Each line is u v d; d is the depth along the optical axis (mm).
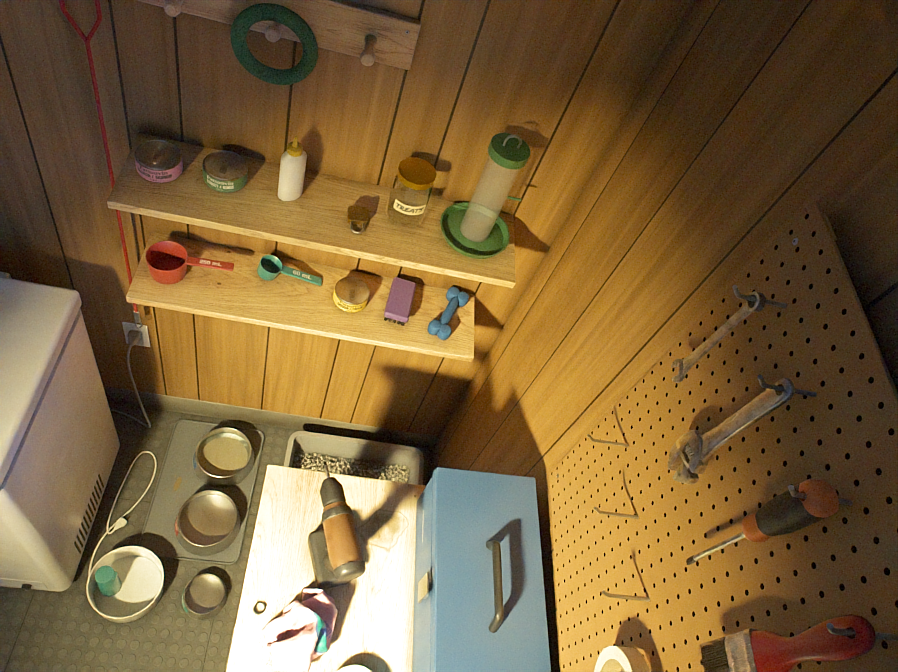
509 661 1112
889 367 607
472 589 1163
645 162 1172
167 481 2174
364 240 1354
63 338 1492
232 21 1143
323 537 1277
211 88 1269
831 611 595
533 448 1458
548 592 1245
